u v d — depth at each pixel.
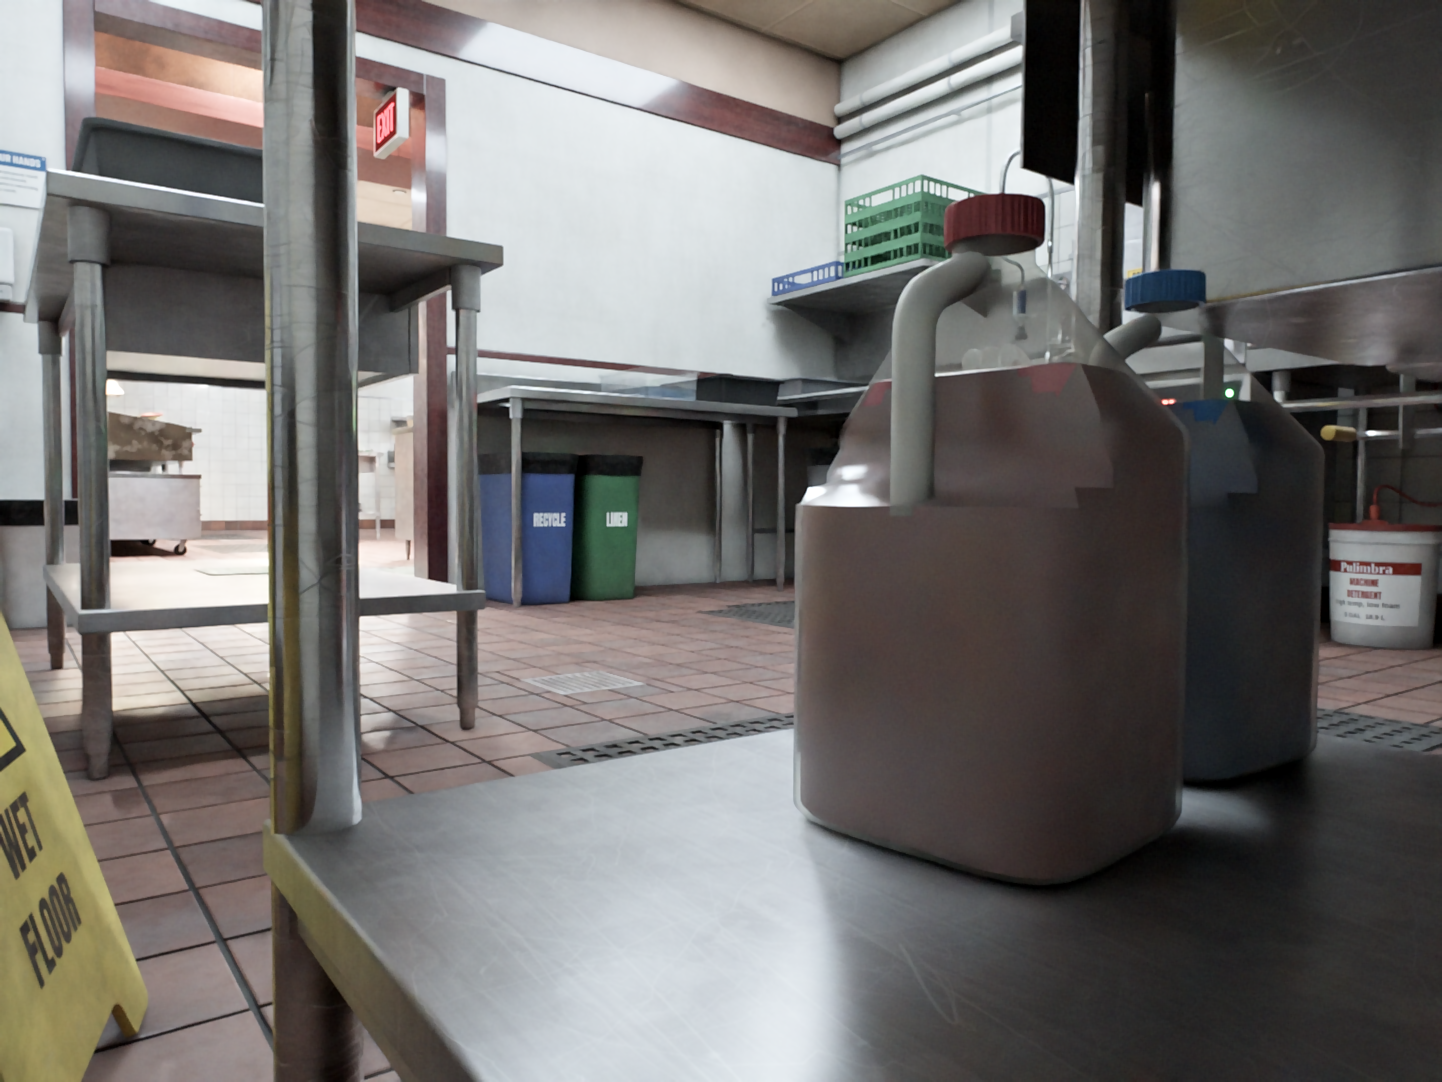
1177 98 0.784
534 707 2.061
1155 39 0.809
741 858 0.421
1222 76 0.754
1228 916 0.366
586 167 4.704
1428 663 2.707
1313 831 0.461
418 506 4.381
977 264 0.440
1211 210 0.763
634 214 4.868
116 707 2.032
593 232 4.738
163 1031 0.804
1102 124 0.797
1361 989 0.311
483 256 1.806
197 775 1.539
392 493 14.127
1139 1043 0.279
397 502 6.911
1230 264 0.752
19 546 3.191
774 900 0.377
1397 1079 0.263
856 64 5.525
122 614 1.507
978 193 4.683
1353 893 0.388
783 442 4.719
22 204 3.418
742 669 2.540
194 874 1.137
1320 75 0.699
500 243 4.462
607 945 0.338
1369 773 0.561
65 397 3.517
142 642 2.939
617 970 0.321
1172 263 0.790
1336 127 0.691
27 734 0.750
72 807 0.798
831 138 5.592
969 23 4.888
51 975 0.664
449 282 1.831
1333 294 0.719
